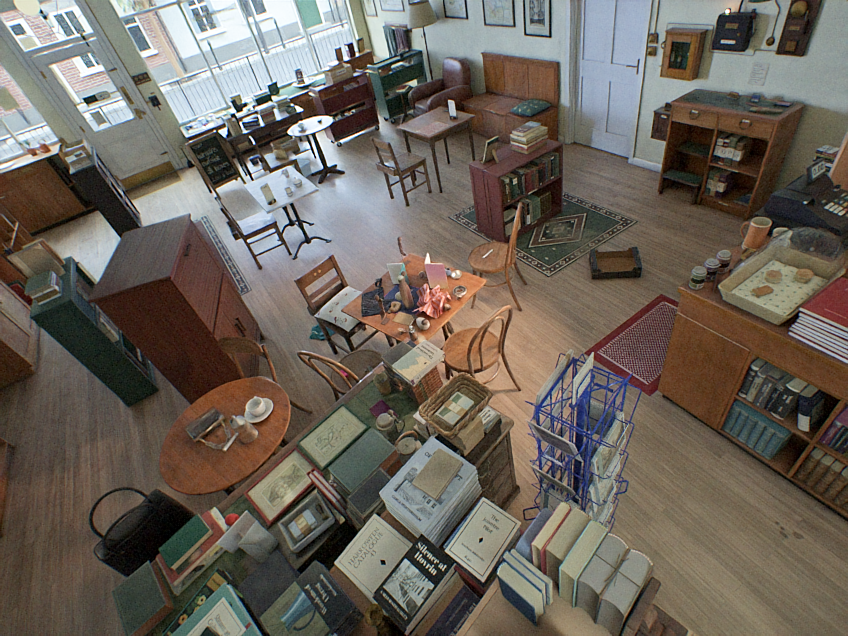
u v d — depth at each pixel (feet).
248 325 12.882
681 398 9.249
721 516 7.932
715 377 8.196
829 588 6.931
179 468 7.912
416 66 24.934
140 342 9.924
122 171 25.969
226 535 6.075
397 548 4.862
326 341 13.341
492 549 3.972
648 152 16.538
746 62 12.558
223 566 6.437
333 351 12.765
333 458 7.212
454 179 19.310
